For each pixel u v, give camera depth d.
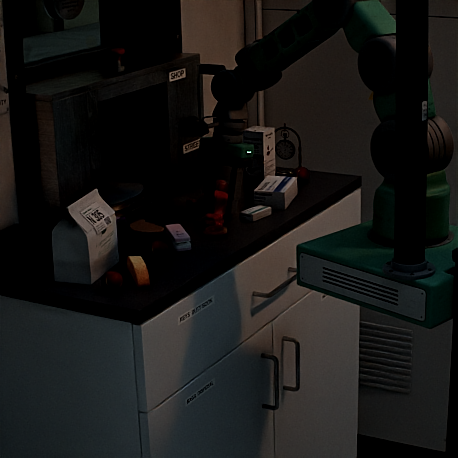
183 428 1.980
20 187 2.089
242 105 2.251
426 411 2.894
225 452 2.144
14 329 1.965
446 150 1.900
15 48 2.020
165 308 1.884
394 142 1.874
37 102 2.048
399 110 1.694
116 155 2.540
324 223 2.433
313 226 2.382
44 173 2.089
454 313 1.797
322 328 2.501
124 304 1.826
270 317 2.247
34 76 2.196
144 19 2.522
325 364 2.546
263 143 2.474
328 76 2.760
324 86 2.774
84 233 1.895
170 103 2.398
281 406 2.355
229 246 2.109
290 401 2.394
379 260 1.845
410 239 1.747
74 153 2.112
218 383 2.080
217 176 2.629
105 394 1.896
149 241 2.154
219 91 2.214
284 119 2.859
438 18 2.567
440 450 2.907
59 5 2.253
